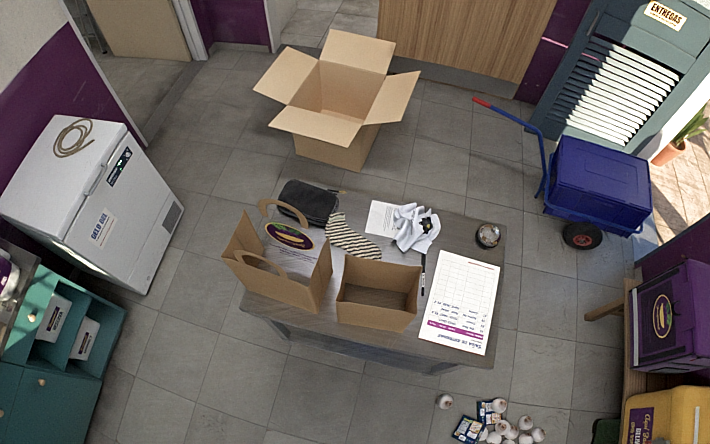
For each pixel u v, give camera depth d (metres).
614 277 2.019
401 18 2.307
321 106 2.549
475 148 2.456
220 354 1.803
